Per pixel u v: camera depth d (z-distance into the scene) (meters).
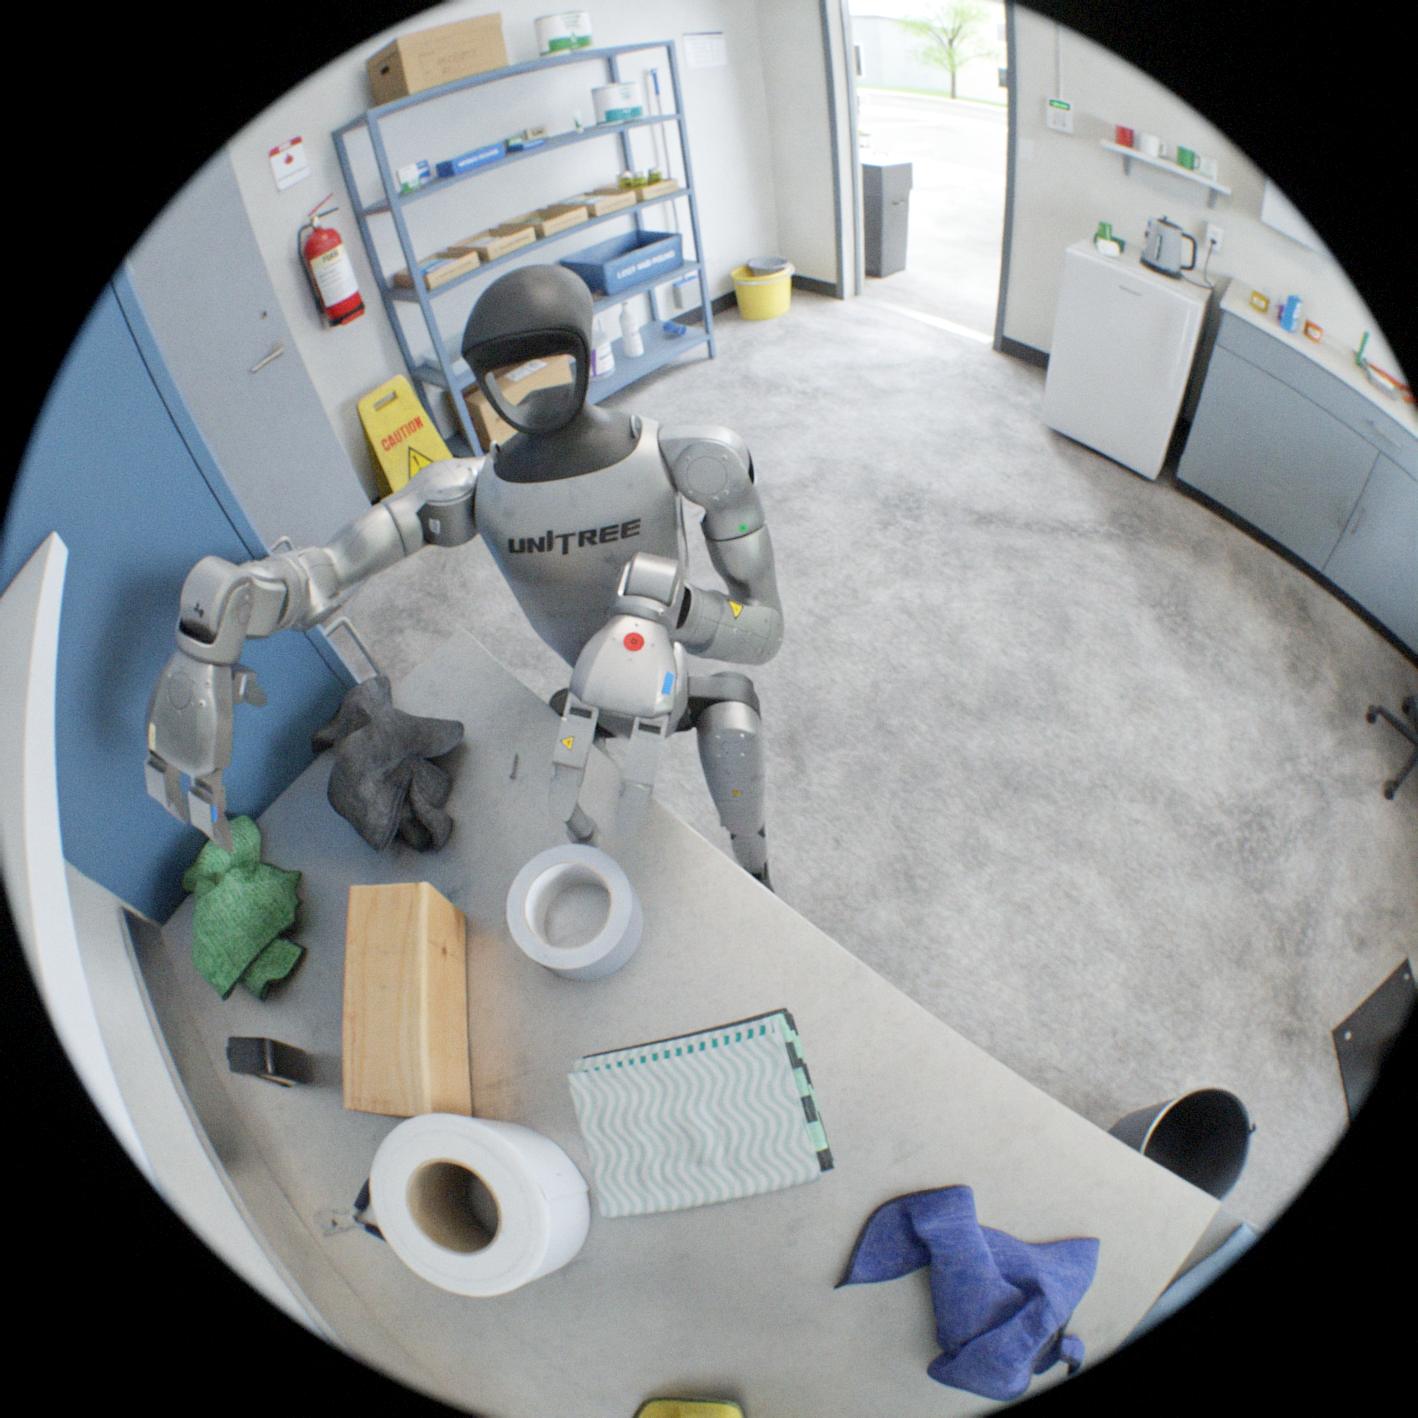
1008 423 2.504
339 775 0.614
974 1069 0.482
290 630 0.650
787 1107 0.476
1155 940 1.312
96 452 0.355
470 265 1.848
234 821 0.642
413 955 0.493
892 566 2.062
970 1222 0.362
